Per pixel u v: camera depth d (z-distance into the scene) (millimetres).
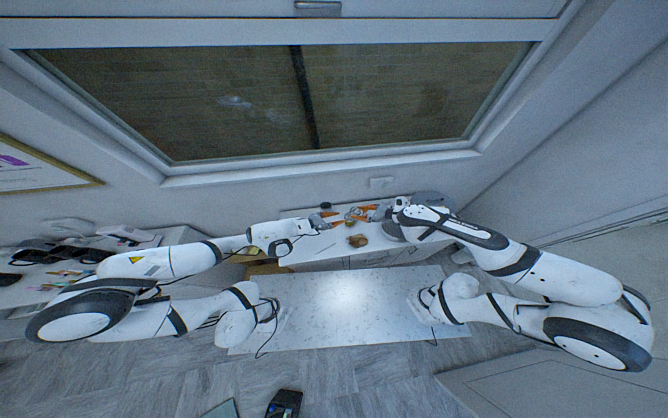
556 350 1330
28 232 948
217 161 861
